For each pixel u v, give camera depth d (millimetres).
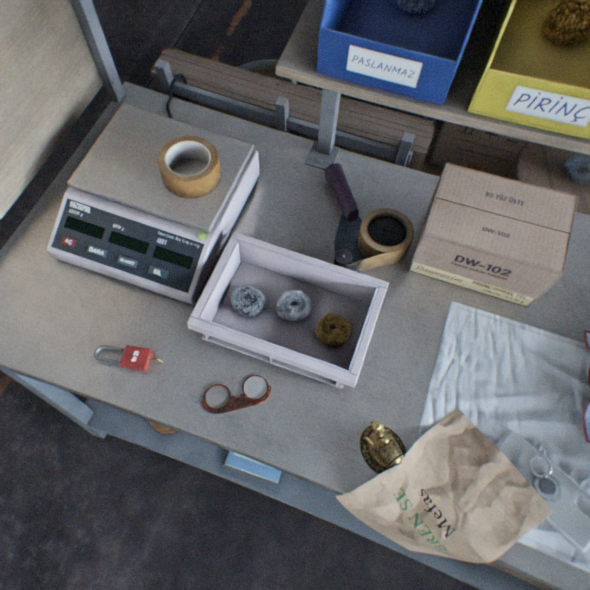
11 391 1763
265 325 983
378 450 858
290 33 2568
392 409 921
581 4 734
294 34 754
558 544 837
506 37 748
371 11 770
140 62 2458
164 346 966
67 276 1028
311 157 1170
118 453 1678
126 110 1083
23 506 1612
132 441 1499
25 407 1740
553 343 983
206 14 2611
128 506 1611
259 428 902
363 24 759
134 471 1654
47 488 1633
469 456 884
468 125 699
